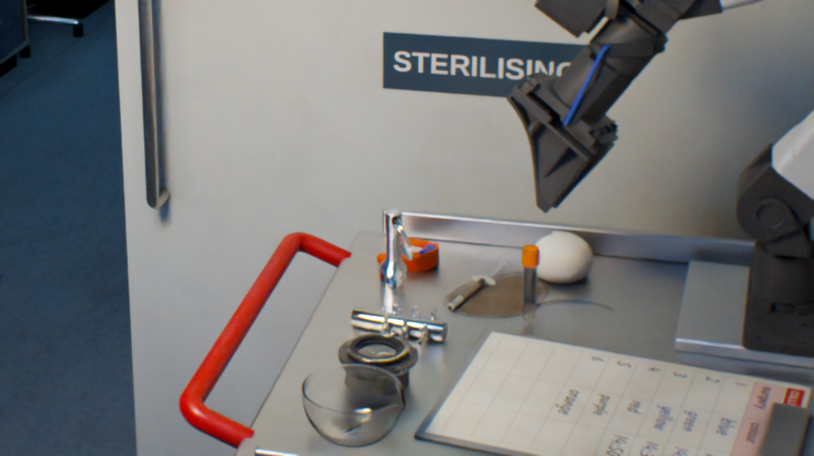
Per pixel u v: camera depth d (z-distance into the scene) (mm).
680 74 1875
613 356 1599
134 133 2139
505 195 1992
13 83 5606
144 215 2171
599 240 1821
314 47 2017
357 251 1861
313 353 1636
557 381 1557
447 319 1694
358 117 2025
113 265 4181
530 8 1910
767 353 1579
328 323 1696
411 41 1971
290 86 2043
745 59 1845
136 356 2244
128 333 3822
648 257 1809
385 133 2020
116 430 3411
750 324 1608
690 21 1853
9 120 5251
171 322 2208
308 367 1609
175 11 2065
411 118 2002
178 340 2213
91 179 4744
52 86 5559
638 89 1897
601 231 1817
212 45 2062
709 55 1857
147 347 2234
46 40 6069
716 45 1851
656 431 1465
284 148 2072
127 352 3734
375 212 2057
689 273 1744
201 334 2198
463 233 1869
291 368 1609
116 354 3727
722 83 1862
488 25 1934
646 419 1485
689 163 1903
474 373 1577
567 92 1632
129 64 2110
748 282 1695
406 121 2006
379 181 2042
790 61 1829
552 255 1751
